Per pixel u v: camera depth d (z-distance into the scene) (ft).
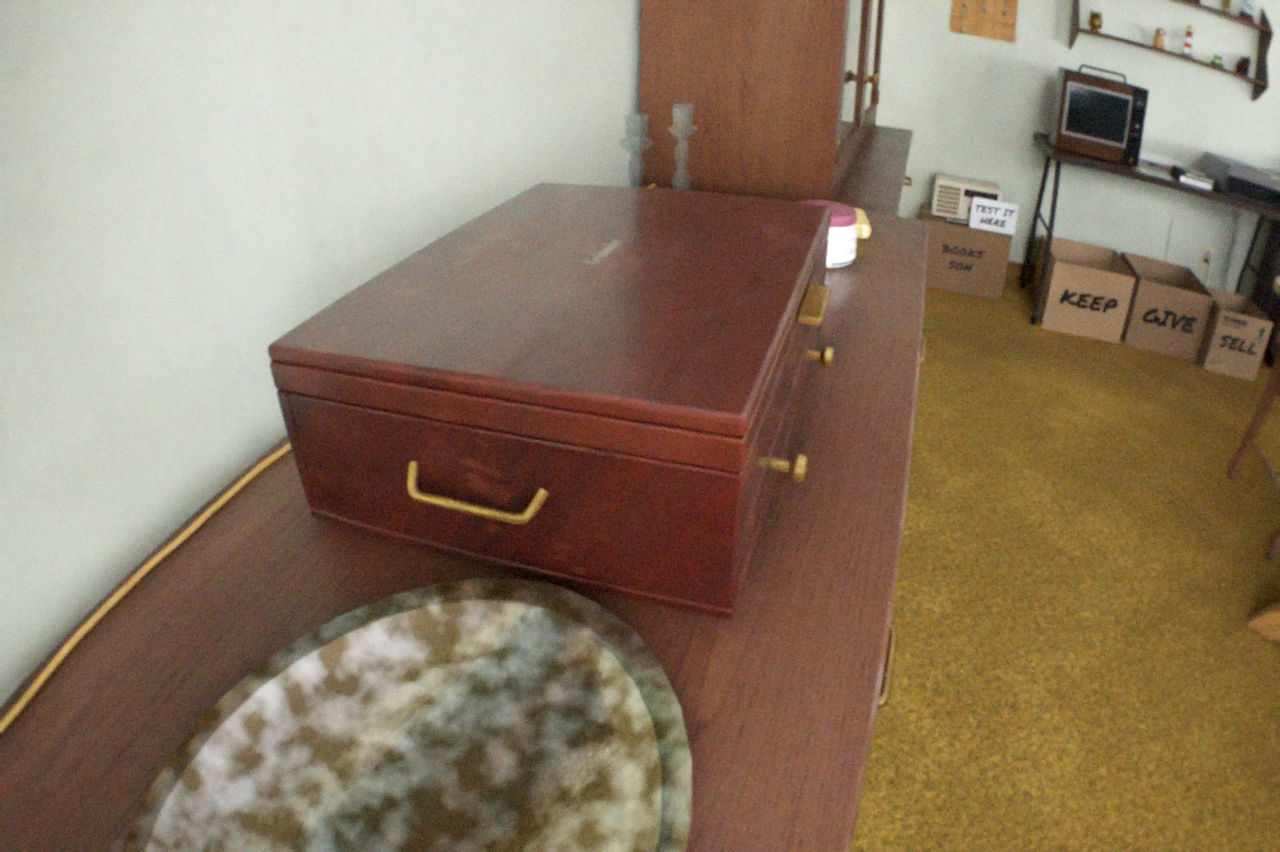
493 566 1.370
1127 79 9.017
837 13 3.355
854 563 1.422
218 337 1.622
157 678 1.034
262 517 1.449
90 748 0.867
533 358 1.213
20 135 0.898
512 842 0.886
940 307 9.905
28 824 0.692
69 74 0.969
